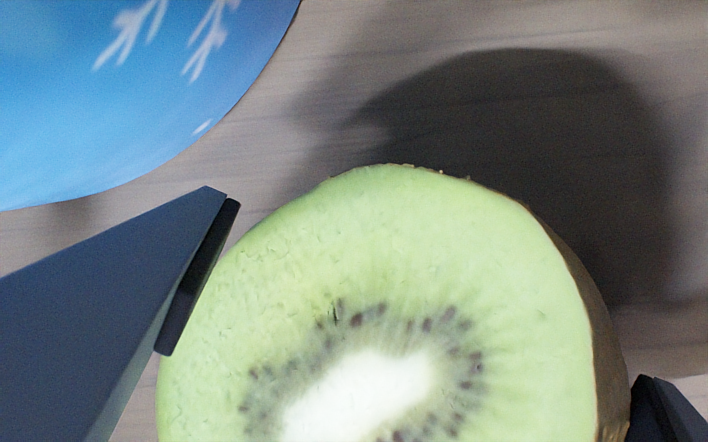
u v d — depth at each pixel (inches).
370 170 5.75
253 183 6.99
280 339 5.84
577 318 5.09
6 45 4.18
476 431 5.24
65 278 3.99
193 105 6.30
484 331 5.30
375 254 5.65
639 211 6.47
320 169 6.88
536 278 5.22
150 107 5.80
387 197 5.68
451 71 6.65
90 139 5.55
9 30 4.13
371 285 5.63
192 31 5.59
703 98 6.33
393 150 6.77
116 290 4.09
